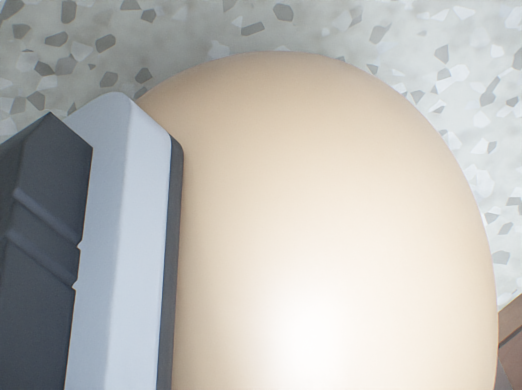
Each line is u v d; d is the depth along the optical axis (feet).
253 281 0.377
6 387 0.313
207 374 0.374
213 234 0.386
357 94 0.425
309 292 0.375
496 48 0.511
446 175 0.423
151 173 0.378
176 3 0.480
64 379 0.331
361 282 0.379
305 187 0.391
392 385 0.375
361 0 0.491
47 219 0.356
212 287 0.380
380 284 0.381
